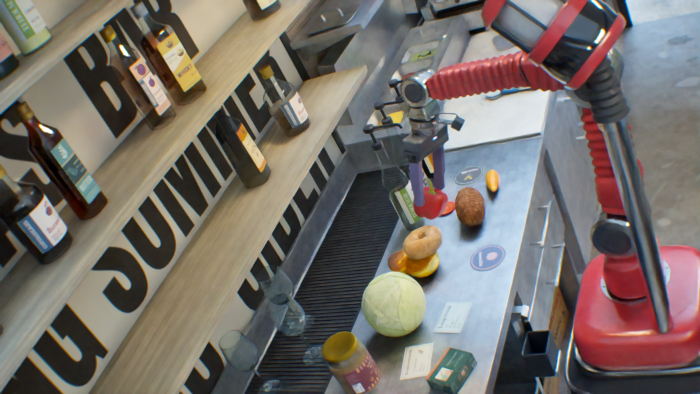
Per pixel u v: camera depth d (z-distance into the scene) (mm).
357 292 2028
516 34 1182
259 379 1907
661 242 2893
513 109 2443
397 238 2160
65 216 1445
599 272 1764
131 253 1651
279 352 1966
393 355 1772
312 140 1984
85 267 1242
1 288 1302
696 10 4302
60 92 1524
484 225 2028
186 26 1920
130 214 1354
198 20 1967
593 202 2811
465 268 1917
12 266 1362
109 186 1464
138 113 1729
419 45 2975
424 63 2835
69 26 1373
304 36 2336
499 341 1667
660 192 3136
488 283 1830
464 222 2011
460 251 1983
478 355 1649
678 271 1642
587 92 1236
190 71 1640
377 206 2345
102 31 1489
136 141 1617
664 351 1527
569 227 2463
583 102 1376
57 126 1508
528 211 1998
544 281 2123
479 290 1824
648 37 4283
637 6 4688
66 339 1452
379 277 1791
